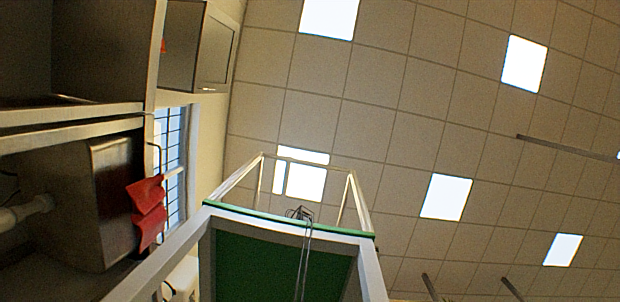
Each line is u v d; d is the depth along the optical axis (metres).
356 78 2.483
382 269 2.937
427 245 2.864
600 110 2.492
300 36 2.403
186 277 1.648
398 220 2.791
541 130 2.558
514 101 2.497
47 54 0.659
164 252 0.495
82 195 0.562
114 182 0.629
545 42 2.350
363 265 0.622
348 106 2.540
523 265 2.949
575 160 2.631
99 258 0.605
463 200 2.740
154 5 0.642
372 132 2.590
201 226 0.646
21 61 0.585
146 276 0.416
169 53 1.225
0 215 0.434
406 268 2.936
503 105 2.509
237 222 0.710
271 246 0.779
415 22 2.355
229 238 0.777
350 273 0.749
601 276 3.028
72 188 0.559
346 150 2.630
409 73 2.463
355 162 2.655
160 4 0.623
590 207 2.769
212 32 1.330
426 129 2.577
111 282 0.629
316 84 2.499
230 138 2.619
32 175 0.554
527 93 2.474
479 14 2.315
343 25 2.376
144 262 0.448
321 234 0.741
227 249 0.786
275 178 2.701
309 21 2.371
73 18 0.645
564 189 2.713
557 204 2.757
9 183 0.601
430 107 2.529
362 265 0.632
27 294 0.532
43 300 0.534
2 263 0.564
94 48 0.666
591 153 1.631
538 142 2.220
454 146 2.610
